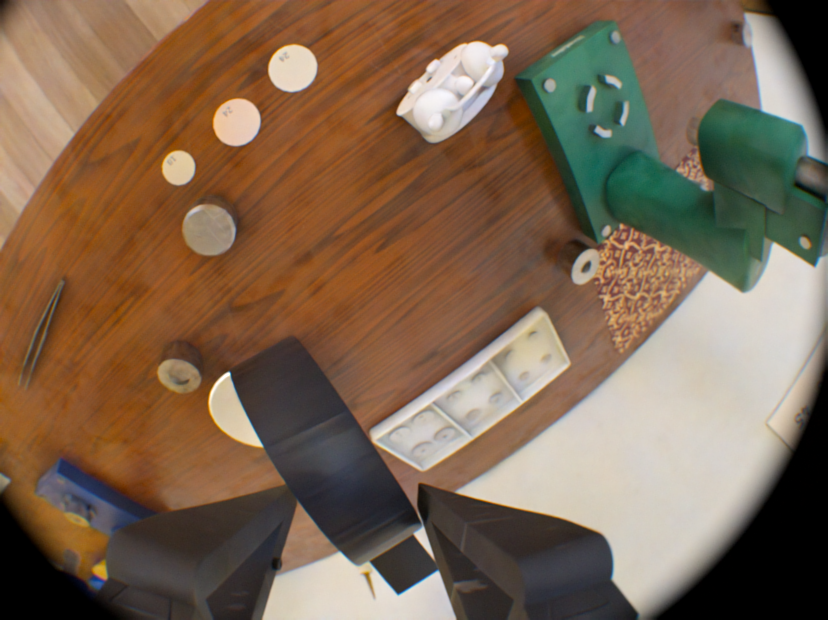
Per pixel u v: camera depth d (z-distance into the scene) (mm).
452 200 287
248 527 74
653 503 315
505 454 463
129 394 280
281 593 473
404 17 223
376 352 326
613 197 286
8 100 753
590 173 284
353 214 271
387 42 228
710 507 261
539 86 243
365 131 249
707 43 290
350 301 299
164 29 858
